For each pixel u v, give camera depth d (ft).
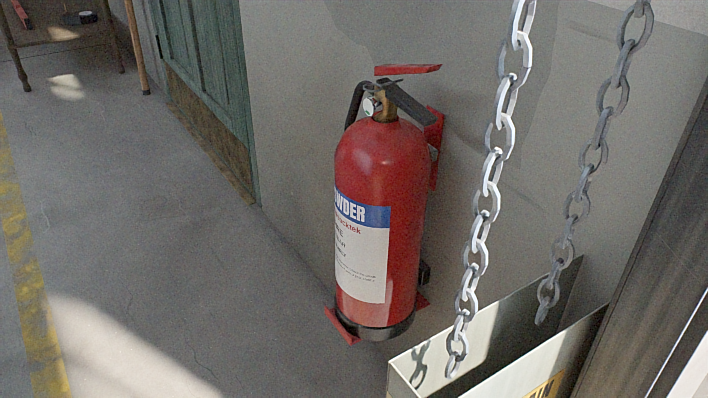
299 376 4.012
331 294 4.703
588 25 1.819
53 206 5.676
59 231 5.342
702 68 1.557
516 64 2.138
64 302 4.575
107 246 5.171
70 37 7.873
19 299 4.591
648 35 1.286
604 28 1.774
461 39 2.355
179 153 6.597
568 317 2.336
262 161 5.166
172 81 7.301
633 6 1.282
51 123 7.171
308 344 4.256
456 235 2.849
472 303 1.512
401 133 2.452
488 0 2.156
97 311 4.499
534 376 1.864
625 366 1.792
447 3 2.358
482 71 2.308
